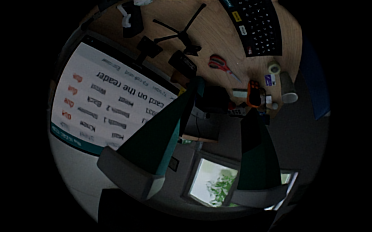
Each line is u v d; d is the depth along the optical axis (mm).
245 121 67
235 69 318
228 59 282
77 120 101
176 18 161
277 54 135
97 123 157
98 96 155
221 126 1010
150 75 274
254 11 57
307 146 223
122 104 215
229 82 423
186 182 1067
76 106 97
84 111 122
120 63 188
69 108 75
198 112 753
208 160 1016
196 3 100
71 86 72
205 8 113
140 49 311
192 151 1139
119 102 207
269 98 377
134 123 248
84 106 121
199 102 570
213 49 261
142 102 264
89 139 132
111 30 161
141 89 257
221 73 379
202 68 388
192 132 769
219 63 310
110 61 161
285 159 405
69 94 70
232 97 566
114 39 225
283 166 390
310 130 235
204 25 173
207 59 321
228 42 209
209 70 387
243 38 157
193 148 1090
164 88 323
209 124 988
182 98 54
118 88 200
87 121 130
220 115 1019
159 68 469
